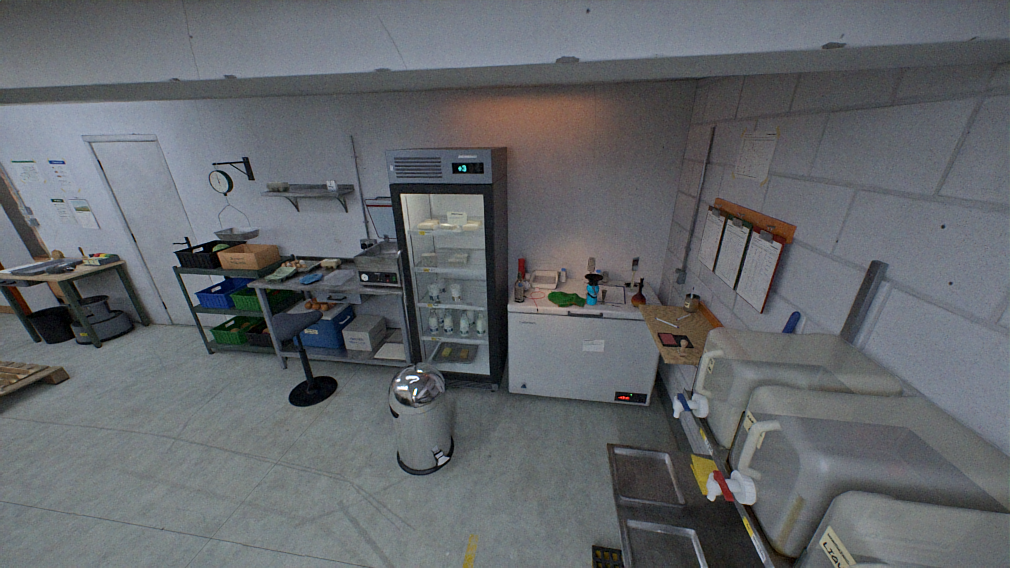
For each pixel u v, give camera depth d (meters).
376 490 2.035
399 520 1.873
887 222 0.930
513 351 2.566
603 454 2.242
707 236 1.935
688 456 1.308
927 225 0.831
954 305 0.768
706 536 1.047
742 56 0.603
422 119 2.638
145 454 2.302
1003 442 0.676
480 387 2.747
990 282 0.707
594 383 2.564
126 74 0.761
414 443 2.038
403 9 0.630
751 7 0.553
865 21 0.539
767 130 1.483
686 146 2.410
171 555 1.734
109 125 3.079
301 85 0.829
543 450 2.277
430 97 2.568
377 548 1.746
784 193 1.351
